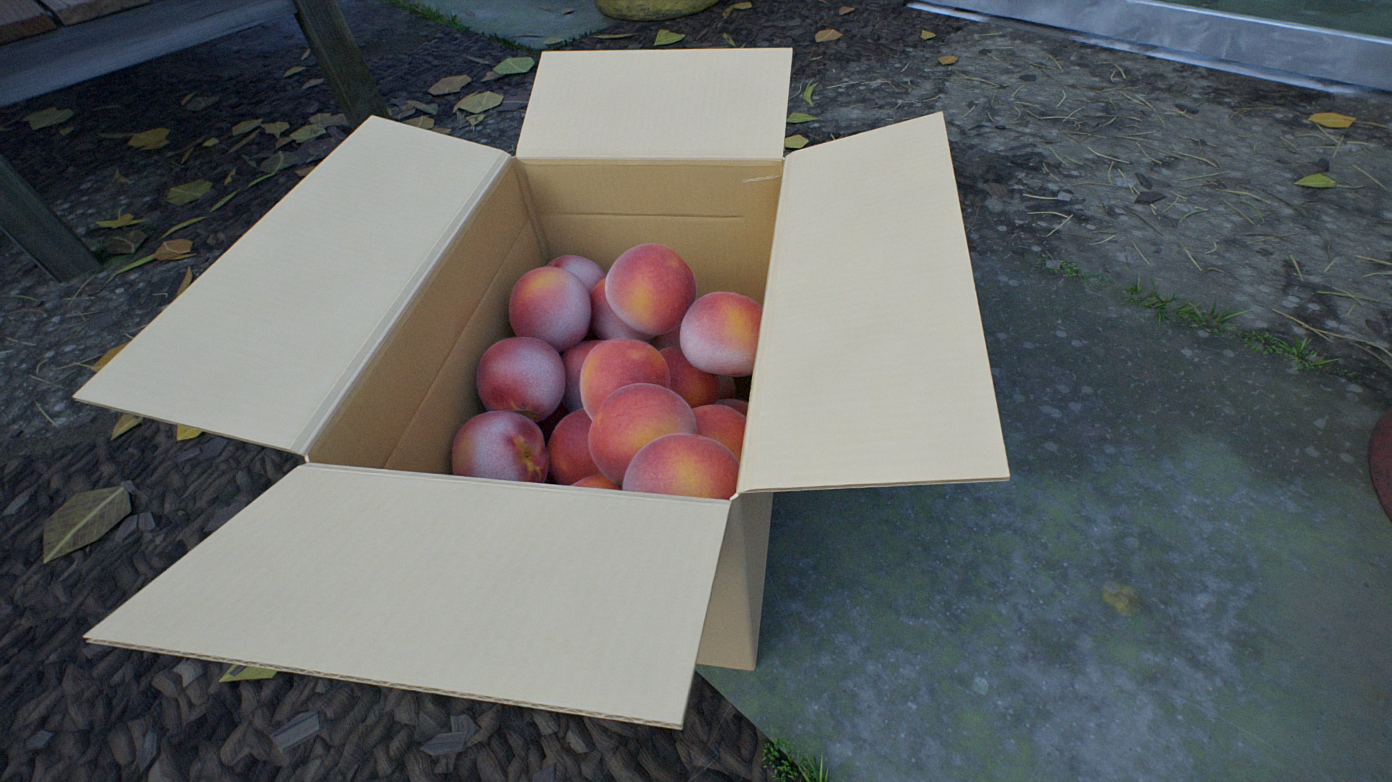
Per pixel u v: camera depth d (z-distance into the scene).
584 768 0.446
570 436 0.492
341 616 0.249
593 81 0.576
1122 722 0.438
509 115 1.146
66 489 0.648
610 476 0.418
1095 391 0.629
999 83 1.085
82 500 0.633
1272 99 0.981
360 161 0.505
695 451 0.360
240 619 0.249
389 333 0.411
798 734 0.448
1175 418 0.600
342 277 0.427
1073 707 0.446
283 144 1.132
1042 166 0.905
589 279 0.589
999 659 0.471
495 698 0.218
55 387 0.752
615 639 0.237
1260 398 0.608
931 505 0.560
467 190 0.510
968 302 0.341
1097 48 1.136
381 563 0.274
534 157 0.557
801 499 0.573
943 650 0.478
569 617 0.246
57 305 0.862
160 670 0.515
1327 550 0.506
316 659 0.232
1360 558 0.500
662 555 0.275
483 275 0.520
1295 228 0.773
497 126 1.121
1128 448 0.583
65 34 0.799
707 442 0.370
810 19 1.345
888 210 0.417
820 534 0.549
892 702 0.457
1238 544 0.515
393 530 0.293
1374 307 0.678
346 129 1.160
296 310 0.403
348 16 1.592
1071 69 1.099
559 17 1.466
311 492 0.320
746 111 0.543
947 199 0.404
